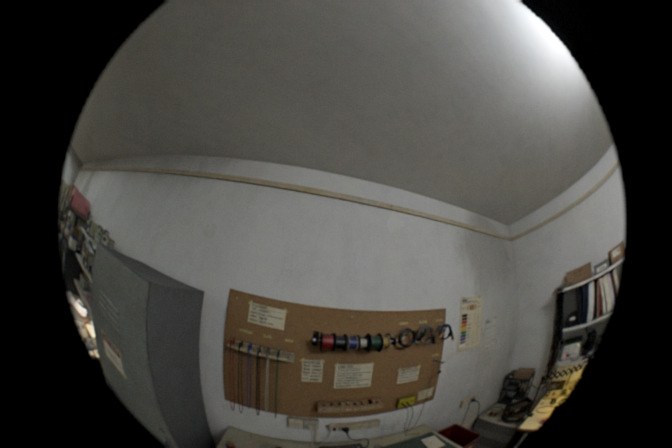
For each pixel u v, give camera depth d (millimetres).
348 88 614
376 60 475
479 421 445
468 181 1025
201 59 366
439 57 393
